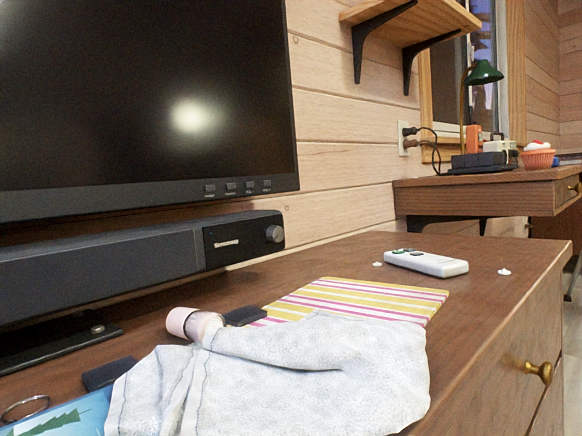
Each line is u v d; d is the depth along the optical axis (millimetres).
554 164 1025
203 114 483
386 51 1073
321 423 193
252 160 544
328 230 881
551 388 596
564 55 3185
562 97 3231
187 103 466
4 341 384
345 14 888
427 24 965
